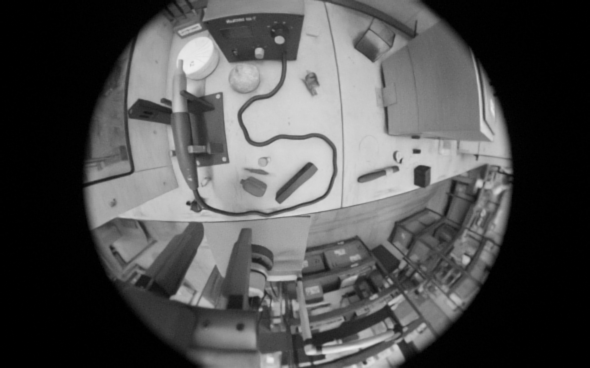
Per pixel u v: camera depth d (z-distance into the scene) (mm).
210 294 755
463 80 65
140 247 1120
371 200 338
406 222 1626
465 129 89
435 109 134
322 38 200
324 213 1382
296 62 214
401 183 345
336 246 1443
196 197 177
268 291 1043
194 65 147
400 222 1618
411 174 345
